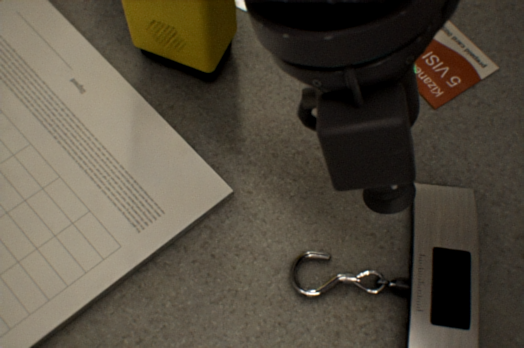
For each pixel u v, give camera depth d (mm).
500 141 457
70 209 427
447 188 432
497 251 423
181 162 441
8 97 461
